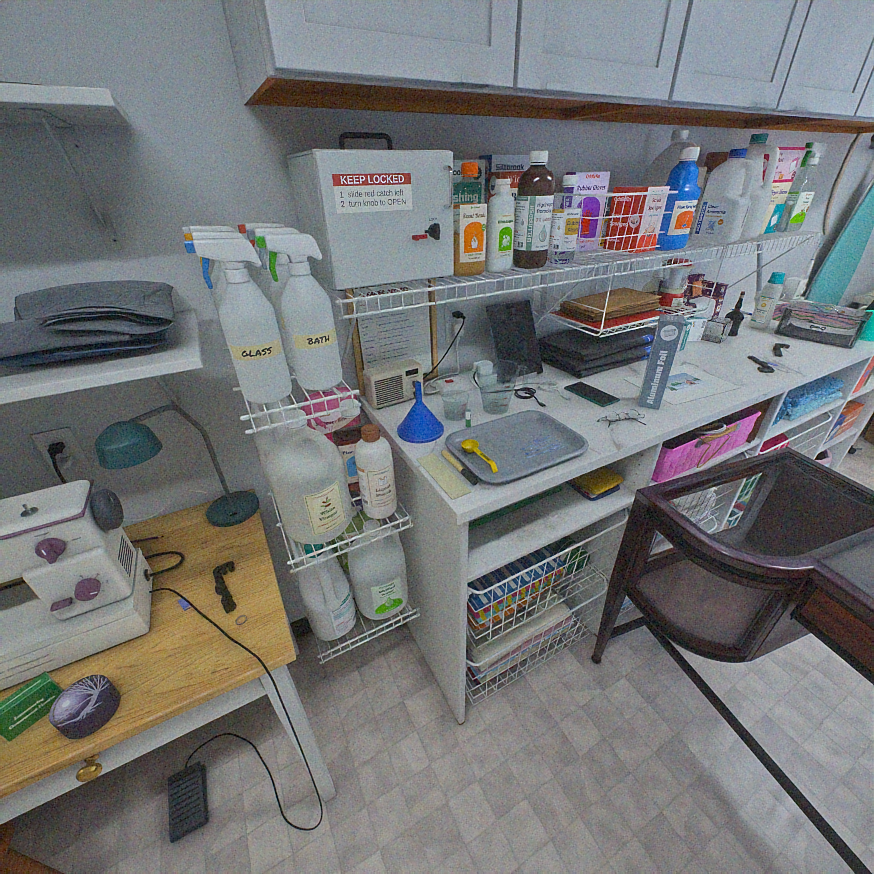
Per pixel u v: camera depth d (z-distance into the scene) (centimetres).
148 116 76.0
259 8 54.9
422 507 105.1
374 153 73.0
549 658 146.6
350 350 115.6
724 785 118.9
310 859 107.4
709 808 114.6
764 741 127.8
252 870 105.9
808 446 183.1
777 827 111.1
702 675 144.9
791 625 102.0
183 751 128.3
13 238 75.0
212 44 75.6
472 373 127.8
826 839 98.8
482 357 139.1
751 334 163.5
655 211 109.5
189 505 114.1
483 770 122.8
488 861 106.5
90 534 70.5
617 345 133.6
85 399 91.4
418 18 62.4
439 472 90.6
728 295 191.3
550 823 112.6
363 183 74.3
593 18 74.5
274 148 86.9
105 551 72.6
